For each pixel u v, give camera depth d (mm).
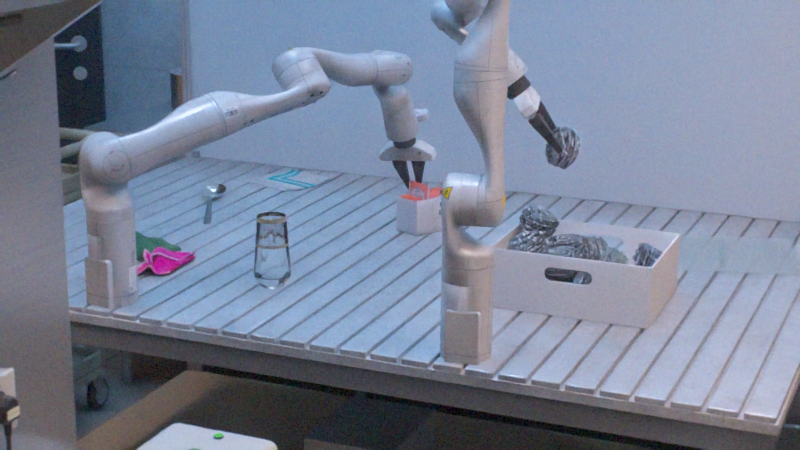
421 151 3260
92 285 2800
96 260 2779
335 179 3794
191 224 3367
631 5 3458
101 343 2816
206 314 2770
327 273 3021
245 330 2685
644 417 2420
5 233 1956
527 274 2779
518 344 2629
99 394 4427
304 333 2673
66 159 4964
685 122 3480
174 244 3215
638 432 2431
